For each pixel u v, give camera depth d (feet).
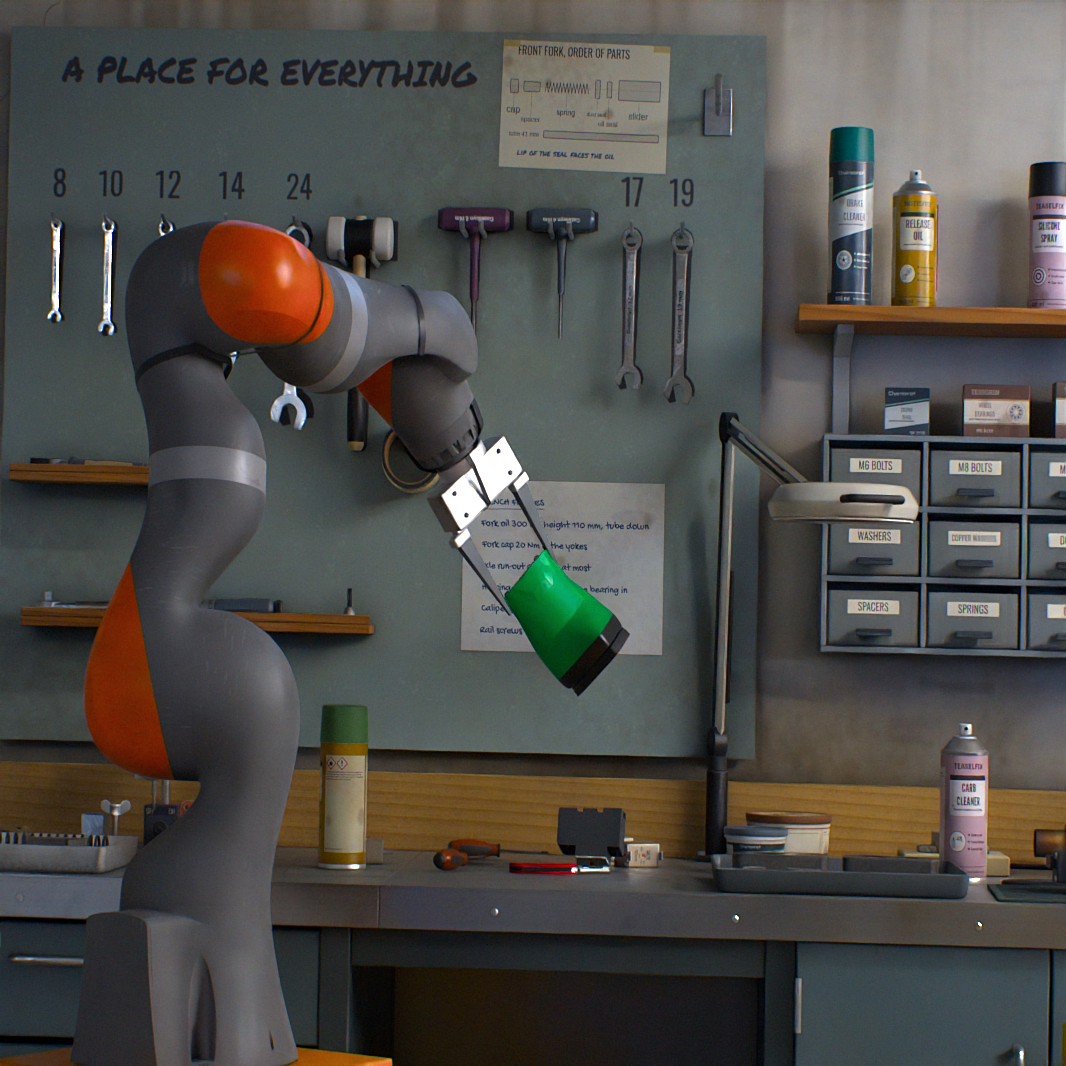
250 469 11.746
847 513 13.144
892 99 15.292
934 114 15.278
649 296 15.219
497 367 15.254
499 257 15.267
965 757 13.979
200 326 11.845
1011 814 15.064
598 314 15.231
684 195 15.221
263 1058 11.426
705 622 15.163
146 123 15.386
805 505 13.194
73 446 15.368
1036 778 15.169
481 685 15.220
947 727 15.200
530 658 15.209
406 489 15.154
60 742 15.456
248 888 11.519
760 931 13.092
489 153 15.282
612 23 15.382
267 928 11.629
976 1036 13.061
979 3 15.278
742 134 15.211
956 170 15.265
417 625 15.246
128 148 15.389
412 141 15.306
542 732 15.197
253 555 15.302
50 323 15.390
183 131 15.374
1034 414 15.213
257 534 15.303
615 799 15.179
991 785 15.181
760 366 15.178
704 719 15.152
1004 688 15.189
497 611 15.222
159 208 15.372
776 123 15.322
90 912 13.261
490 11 15.420
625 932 13.125
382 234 15.101
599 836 14.224
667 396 15.073
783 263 15.303
